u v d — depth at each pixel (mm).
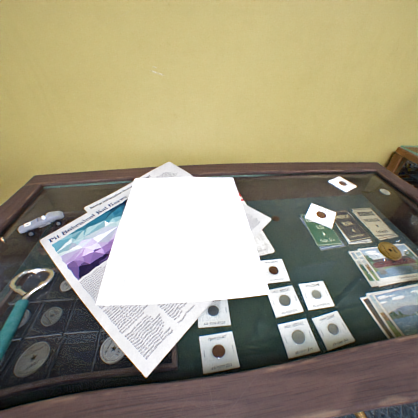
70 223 335
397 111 500
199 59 381
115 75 376
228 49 376
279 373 177
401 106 492
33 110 388
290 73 417
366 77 436
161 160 508
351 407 158
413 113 509
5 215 333
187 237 319
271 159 548
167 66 381
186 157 513
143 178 441
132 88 396
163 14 327
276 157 546
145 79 390
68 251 288
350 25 370
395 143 564
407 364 182
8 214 335
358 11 358
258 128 489
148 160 503
